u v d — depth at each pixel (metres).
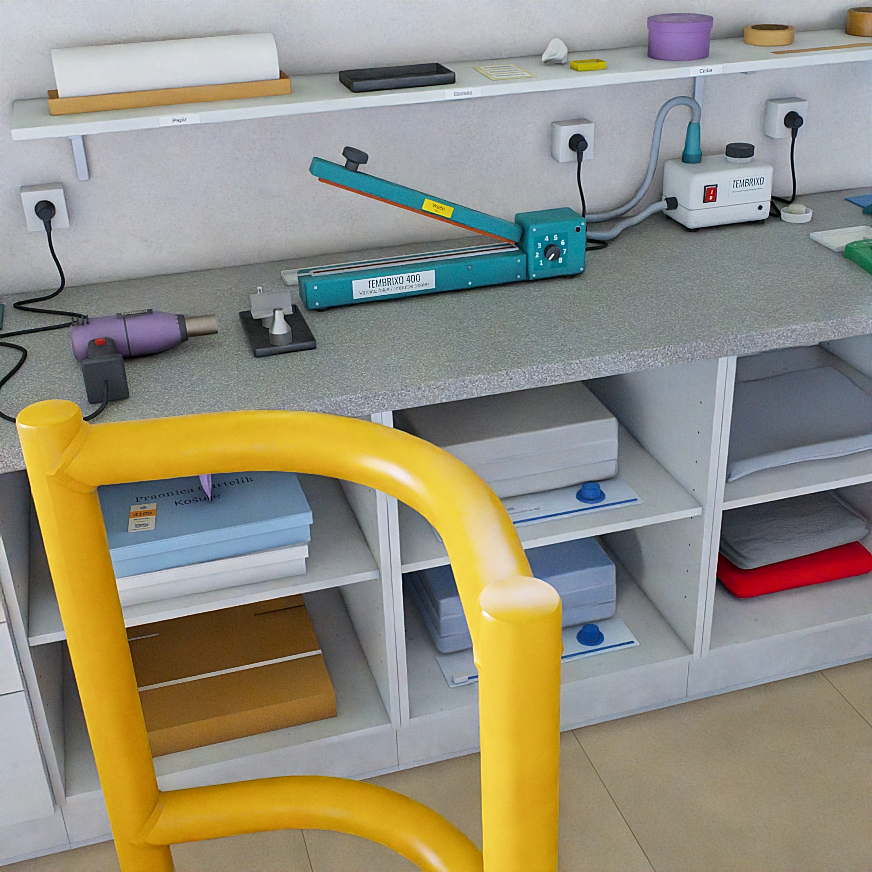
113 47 2.065
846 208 2.660
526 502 2.304
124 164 2.297
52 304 2.270
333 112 2.372
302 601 2.530
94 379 1.845
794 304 2.152
